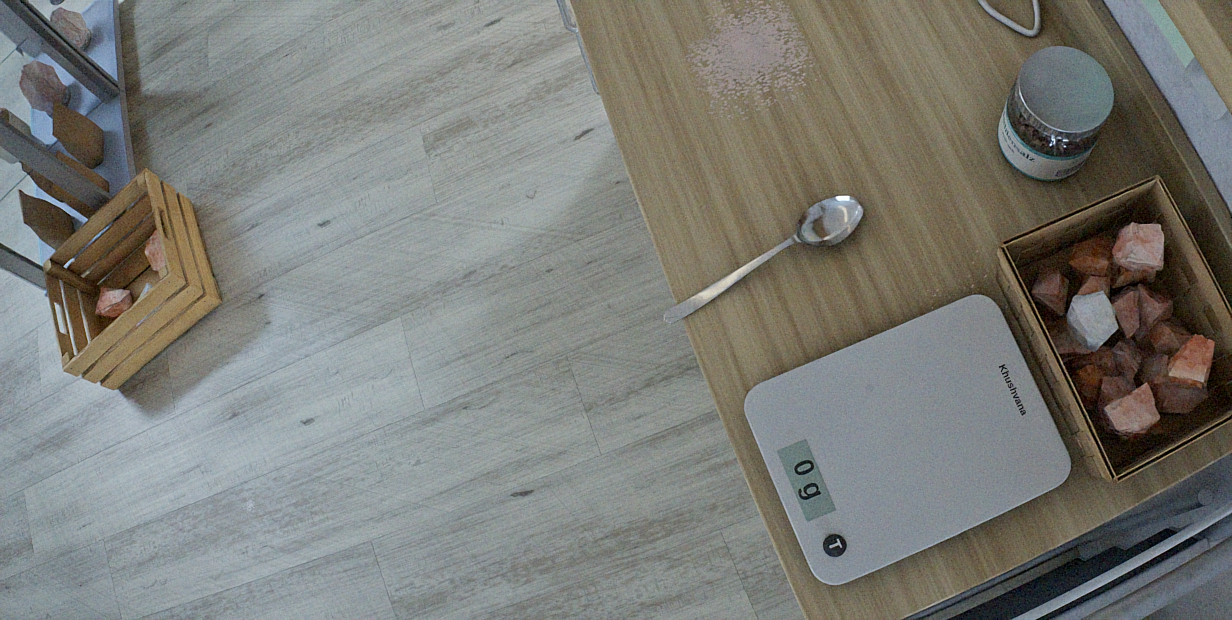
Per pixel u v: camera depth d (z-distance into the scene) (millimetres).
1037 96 706
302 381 1629
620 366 1646
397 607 1482
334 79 1868
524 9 1917
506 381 1635
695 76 824
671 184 787
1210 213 716
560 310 1682
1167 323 716
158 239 1647
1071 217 695
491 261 1716
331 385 1628
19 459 1537
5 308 1673
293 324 1670
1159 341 709
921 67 825
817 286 755
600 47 836
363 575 1500
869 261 763
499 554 1524
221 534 1513
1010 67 826
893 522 673
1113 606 586
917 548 666
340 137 1816
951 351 718
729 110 811
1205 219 728
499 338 1663
